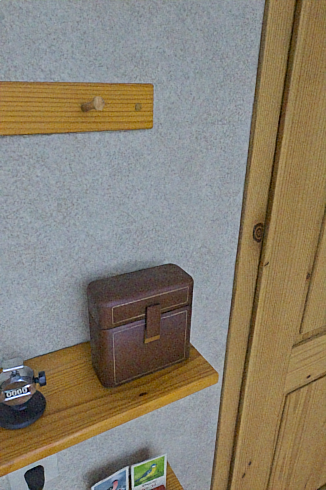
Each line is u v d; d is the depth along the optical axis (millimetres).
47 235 514
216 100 566
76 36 440
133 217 570
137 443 776
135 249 594
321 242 788
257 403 894
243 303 754
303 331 882
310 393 1017
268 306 773
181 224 621
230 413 882
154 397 503
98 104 405
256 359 823
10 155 453
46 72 439
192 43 514
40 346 574
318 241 790
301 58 577
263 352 826
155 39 487
